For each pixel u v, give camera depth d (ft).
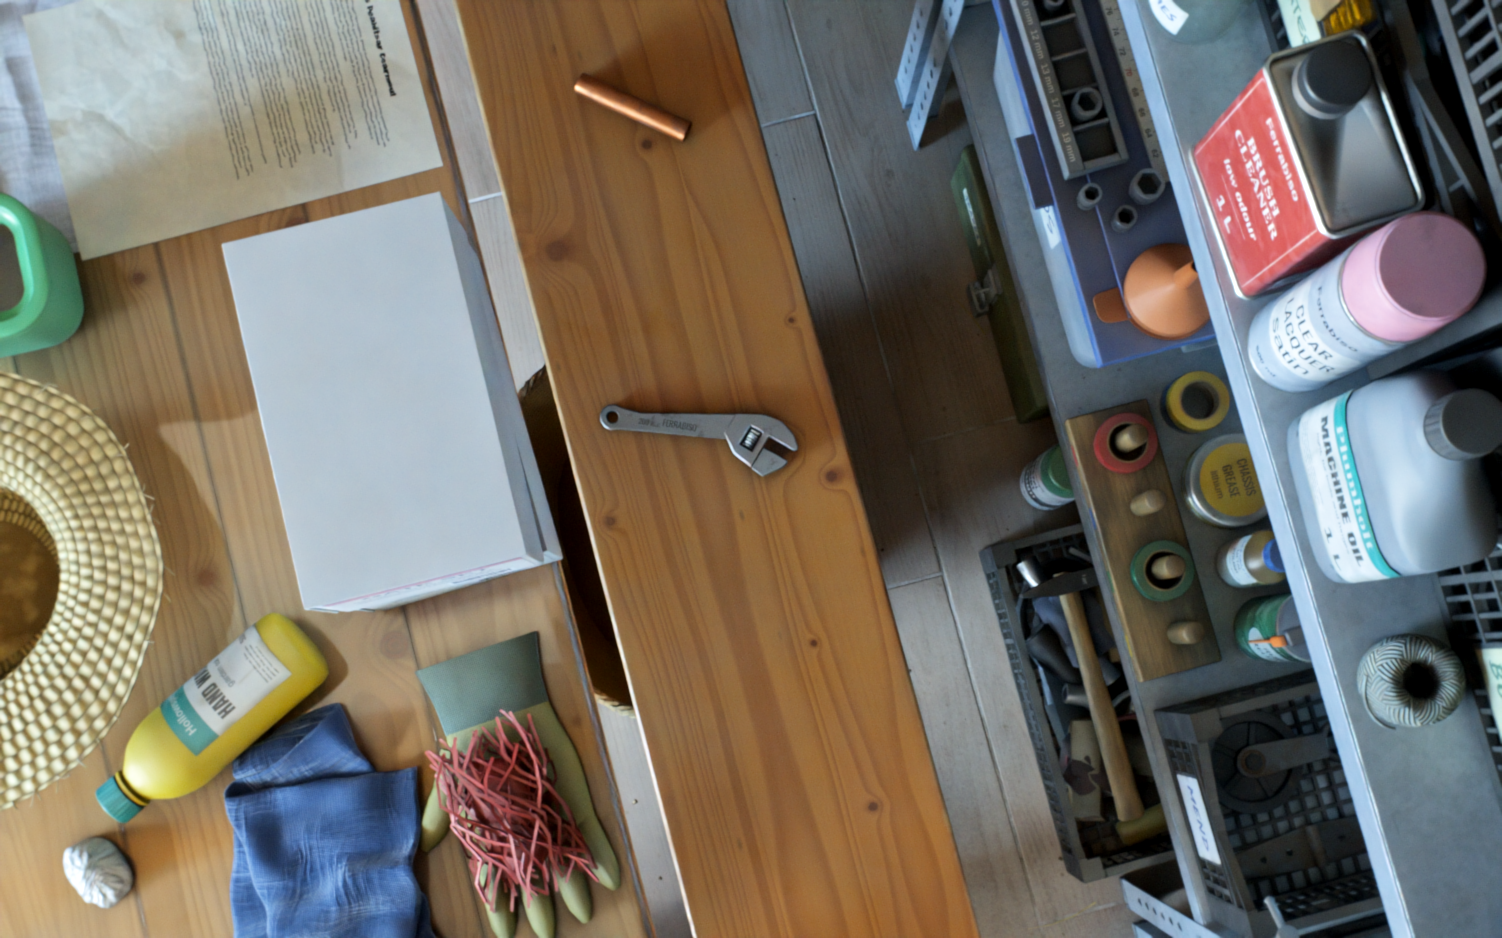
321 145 4.649
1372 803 3.741
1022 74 5.304
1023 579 7.064
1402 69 3.286
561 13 5.857
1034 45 5.245
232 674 4.301
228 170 4.638
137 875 4.465
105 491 4.274
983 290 6.879
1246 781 5.647
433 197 3.919
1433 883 3.724
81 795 4.484
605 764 4.507
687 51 5.847
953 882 5.591
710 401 5.734
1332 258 3.602
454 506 3.853
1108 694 6.783
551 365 5.742
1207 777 5.305
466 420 3.872
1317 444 3.579
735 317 5.762
